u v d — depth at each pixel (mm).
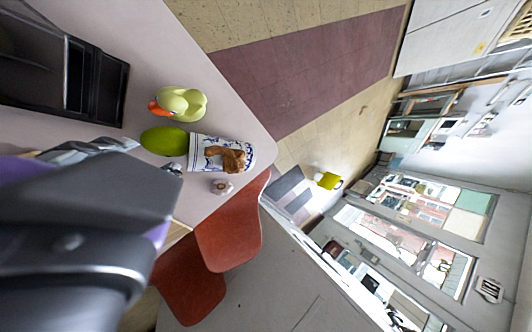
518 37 1331
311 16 903
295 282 541
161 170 55
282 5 772
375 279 2434
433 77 2264
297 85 1107
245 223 652
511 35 1440
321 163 2108
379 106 2419
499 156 2493
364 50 1408
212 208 353
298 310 472
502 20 1258
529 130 2046
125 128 186
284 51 907
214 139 204
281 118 1175
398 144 3222
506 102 1985
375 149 3809
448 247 2464
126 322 1236
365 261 2649
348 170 3196
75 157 61
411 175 3877
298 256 616
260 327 470
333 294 475
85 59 119
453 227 2641
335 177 1960
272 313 489
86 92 127
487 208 2679
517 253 2092
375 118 2593
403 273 2338
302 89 1160
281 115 1159
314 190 2488
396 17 1465
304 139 1529
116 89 159
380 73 1854
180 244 683
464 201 2935
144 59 167
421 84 2347
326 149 1979
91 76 125
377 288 2335
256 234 608
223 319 524
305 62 1047
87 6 131
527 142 2149
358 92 1745
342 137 2111
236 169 199
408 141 3009
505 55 1715
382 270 2460
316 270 550
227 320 517
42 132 149
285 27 838
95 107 137
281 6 772
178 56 183
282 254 647
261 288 564
